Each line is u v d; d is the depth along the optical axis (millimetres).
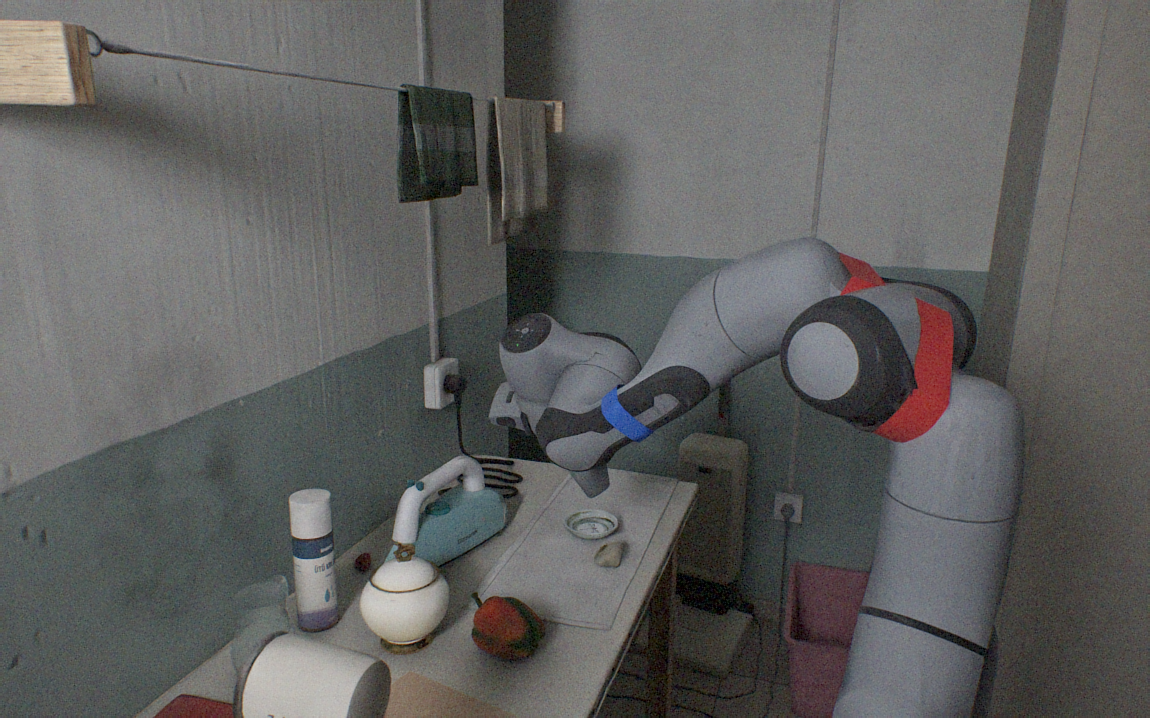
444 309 1645
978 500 712
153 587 1009
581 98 2579
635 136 2558
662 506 1565
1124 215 1806
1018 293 1914
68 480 885
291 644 663
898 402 714
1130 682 2046
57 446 869
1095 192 1812
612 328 2736
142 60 922
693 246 2589
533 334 1044
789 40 2368
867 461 2596
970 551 724
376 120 1360
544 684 1053
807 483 2671
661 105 2513
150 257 957
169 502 1020
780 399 2629
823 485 2657
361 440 1406
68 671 909
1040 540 2024
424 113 1220
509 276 2798
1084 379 1908
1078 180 1815
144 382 966
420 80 1476
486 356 1863
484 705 1011
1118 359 1878
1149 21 1713
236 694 642
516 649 1071
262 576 1199
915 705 718
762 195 2492
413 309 1528
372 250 1381
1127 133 1769
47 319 844
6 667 842
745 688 2475
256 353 1140
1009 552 747
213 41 1016
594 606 1225
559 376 1078
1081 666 2071
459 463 1379
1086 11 1731
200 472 1064
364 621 1184
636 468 2837
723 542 2580
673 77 2484
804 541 2723
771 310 817
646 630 2639
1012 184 2135
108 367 918
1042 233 1853
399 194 1229
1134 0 1712
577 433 981
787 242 829
